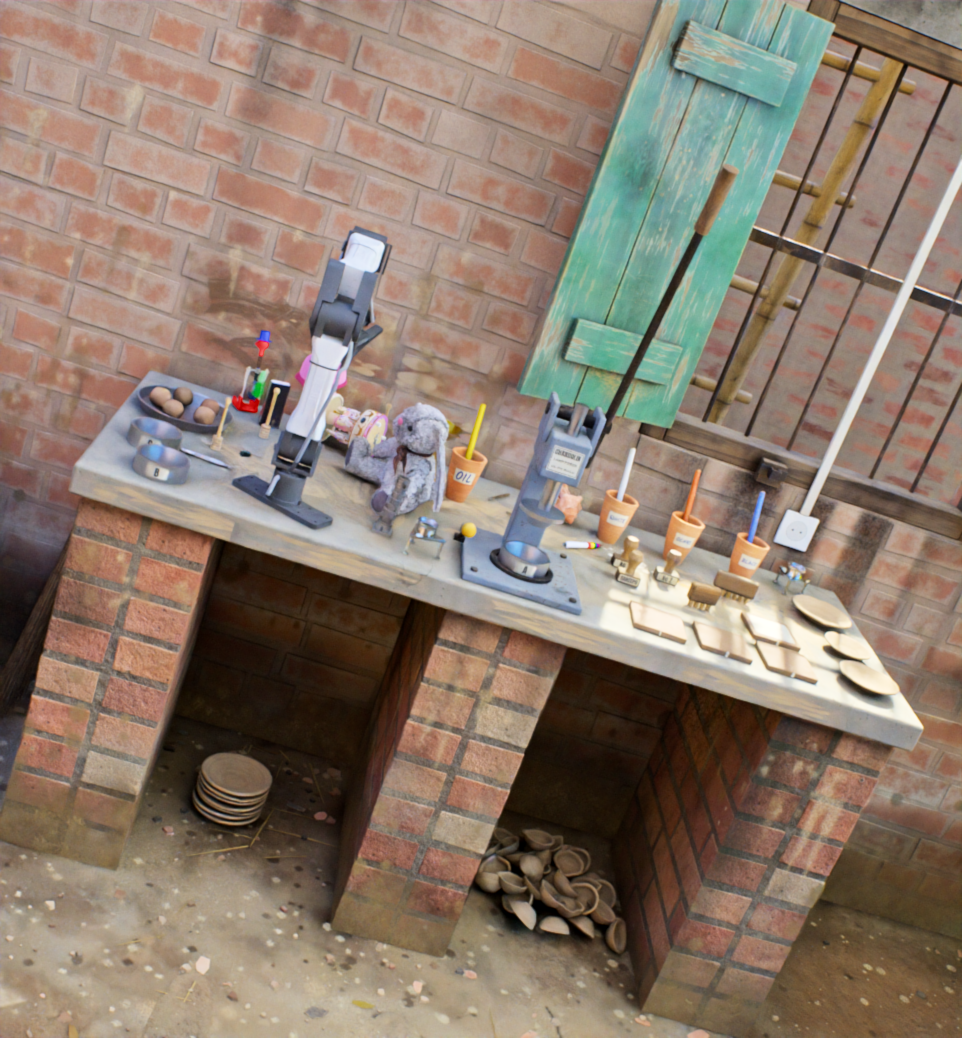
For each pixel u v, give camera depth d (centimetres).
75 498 312.4
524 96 283.0
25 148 283.5
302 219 290.7
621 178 272.6
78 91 280.0
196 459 260.0
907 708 270.3
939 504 324.5
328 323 237.4
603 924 315.9
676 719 327.2
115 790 267.0
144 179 286.9
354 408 306.7
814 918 351.0
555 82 282.2
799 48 273.8
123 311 296.8
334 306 237.2
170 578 250.4
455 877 276.8
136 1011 241.7
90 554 248.0
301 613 325.2
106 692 258.7
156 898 270.8
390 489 261.5
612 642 254.6
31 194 287.1
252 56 278.3
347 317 237.2
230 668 329.6
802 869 279.1
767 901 281.7
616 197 274.1
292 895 286.3
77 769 264.9
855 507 319.7
